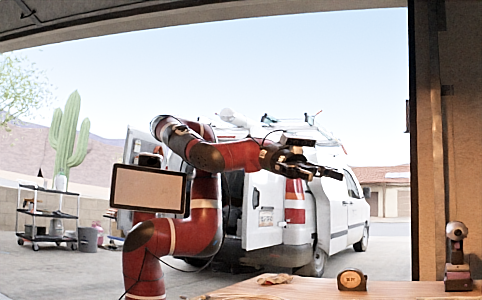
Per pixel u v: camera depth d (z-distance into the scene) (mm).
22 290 1616
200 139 924
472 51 1590
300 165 809
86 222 5041
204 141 897
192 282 3188
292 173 776
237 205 5368
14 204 3606
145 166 1043
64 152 6742
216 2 1800
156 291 897
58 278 2190
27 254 2590
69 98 7212
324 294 867
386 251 6846
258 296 779
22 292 1581
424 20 1661
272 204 3357
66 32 1959
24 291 1614
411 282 1044
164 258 4219
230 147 892
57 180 3636
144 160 1037
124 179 970
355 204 6189
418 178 1414
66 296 1840
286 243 3499
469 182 1395
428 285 997
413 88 1545
